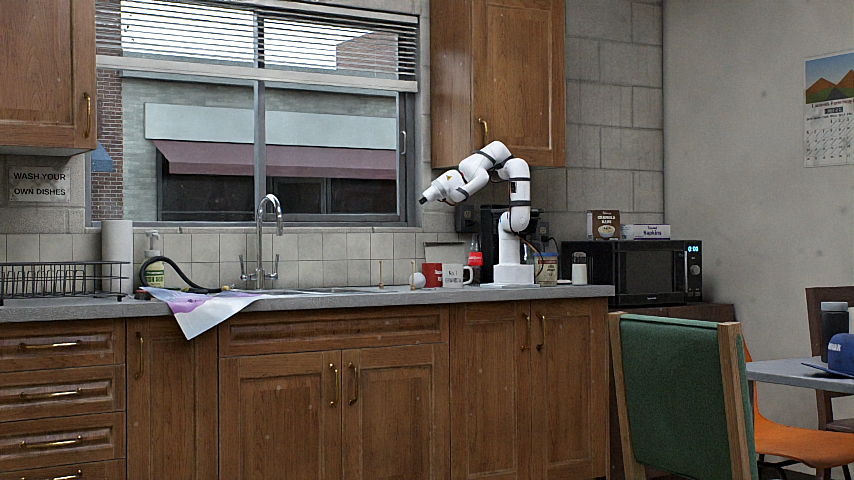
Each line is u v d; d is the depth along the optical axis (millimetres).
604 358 4363
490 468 4070
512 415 4127
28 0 3462
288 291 4065
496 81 4412
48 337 3239
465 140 4393
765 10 4794
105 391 3321
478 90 4363
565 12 5016
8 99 3427
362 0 4456
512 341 4129
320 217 4427
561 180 4994
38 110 3474
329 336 3723
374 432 3806
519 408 4135
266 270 4215
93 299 3593
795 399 4666
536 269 4290
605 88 5136
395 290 4062
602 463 4347
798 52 4645
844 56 4448
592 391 4323
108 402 3322
